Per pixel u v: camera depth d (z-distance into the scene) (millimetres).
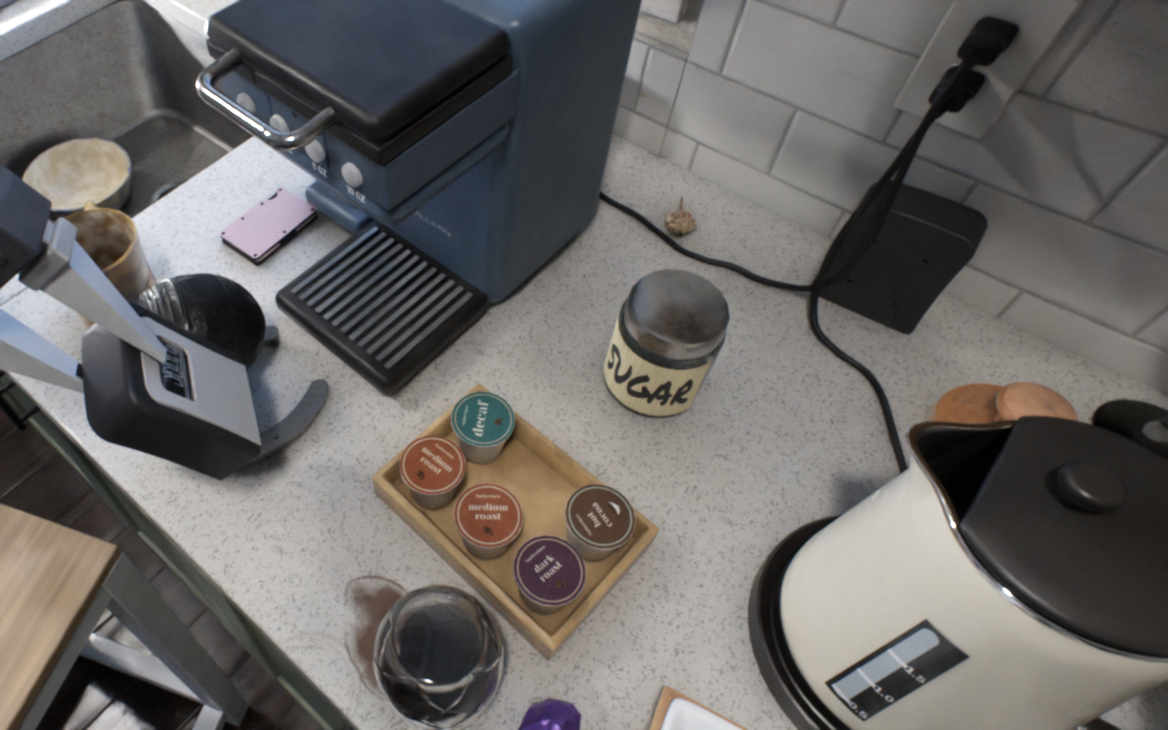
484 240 677
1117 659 365
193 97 1218
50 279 451
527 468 649
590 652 568
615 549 607
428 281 738
